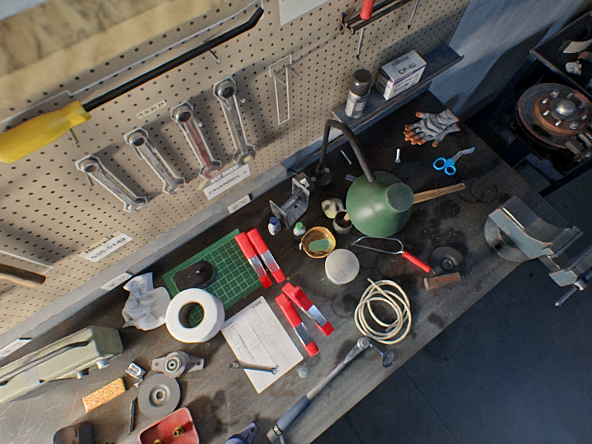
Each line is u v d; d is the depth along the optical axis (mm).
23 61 263
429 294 1167
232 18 627
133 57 571
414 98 1468
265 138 1015
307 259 1209
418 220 1264
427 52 1216
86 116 557
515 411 1828
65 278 957
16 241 736
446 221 1264
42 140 538
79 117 551
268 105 897
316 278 1185
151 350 1098
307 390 1058
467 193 1305
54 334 1114
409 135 1370
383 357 1088
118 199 830
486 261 1209
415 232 1247
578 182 2327
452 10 1090
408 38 1061
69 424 1022
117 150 707
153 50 582
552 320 1998
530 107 1521
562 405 1839
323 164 1228
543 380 1883
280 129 1026
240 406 1042
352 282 1180
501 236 1201
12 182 617
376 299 1160
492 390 1864
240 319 1134
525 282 2078
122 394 1052
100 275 1061
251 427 1008
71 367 946
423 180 1325
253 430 1005
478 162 1355
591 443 1776
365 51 974
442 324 1131
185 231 1114
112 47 289
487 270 1198
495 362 1915
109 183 751
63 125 545
